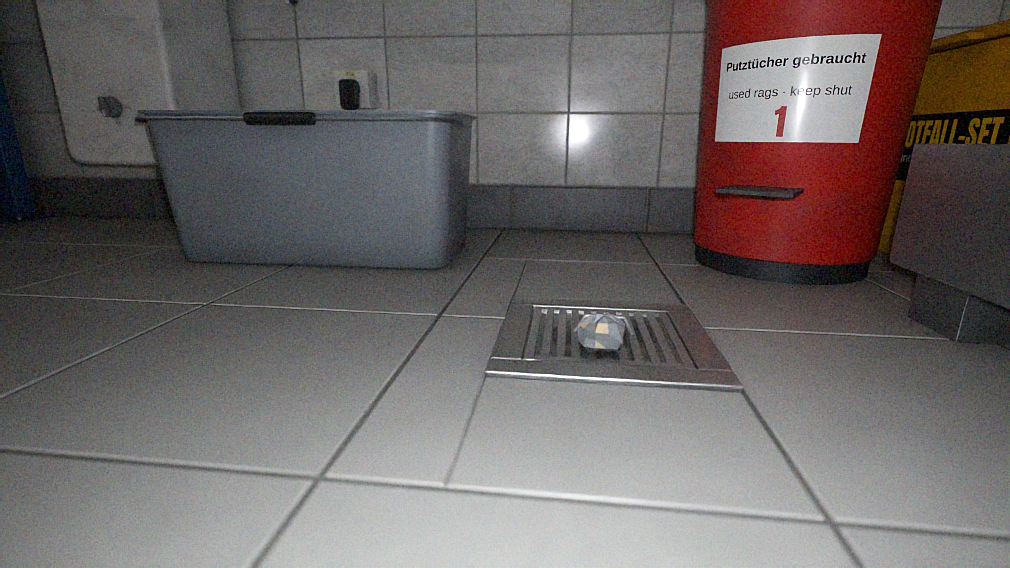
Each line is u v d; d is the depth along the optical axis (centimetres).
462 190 88.9
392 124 72.9
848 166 67.9
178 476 31.4
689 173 109.2
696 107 105.5
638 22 102.5
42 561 25.1
